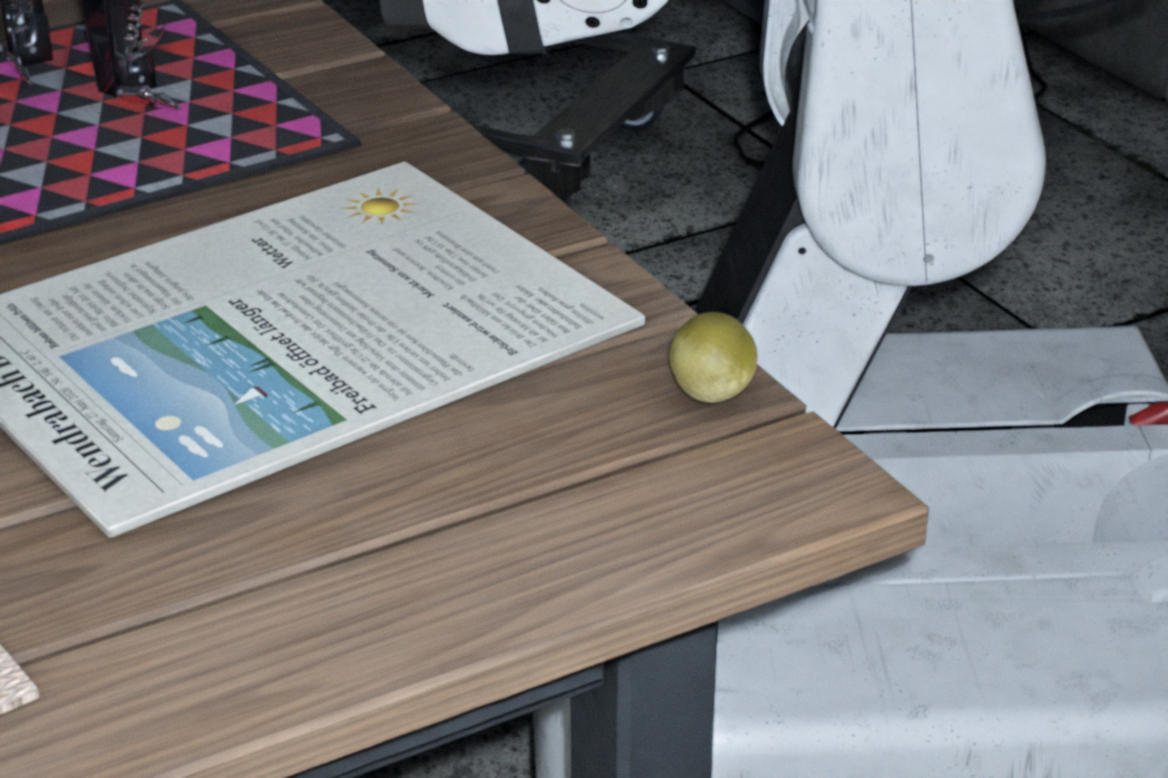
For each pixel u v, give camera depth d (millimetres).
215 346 1149
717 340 1090
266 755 904
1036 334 1869
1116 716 1464
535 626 963
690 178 2950
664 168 2975
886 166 1392
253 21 1525
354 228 1258
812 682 1488
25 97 1414
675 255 2771
